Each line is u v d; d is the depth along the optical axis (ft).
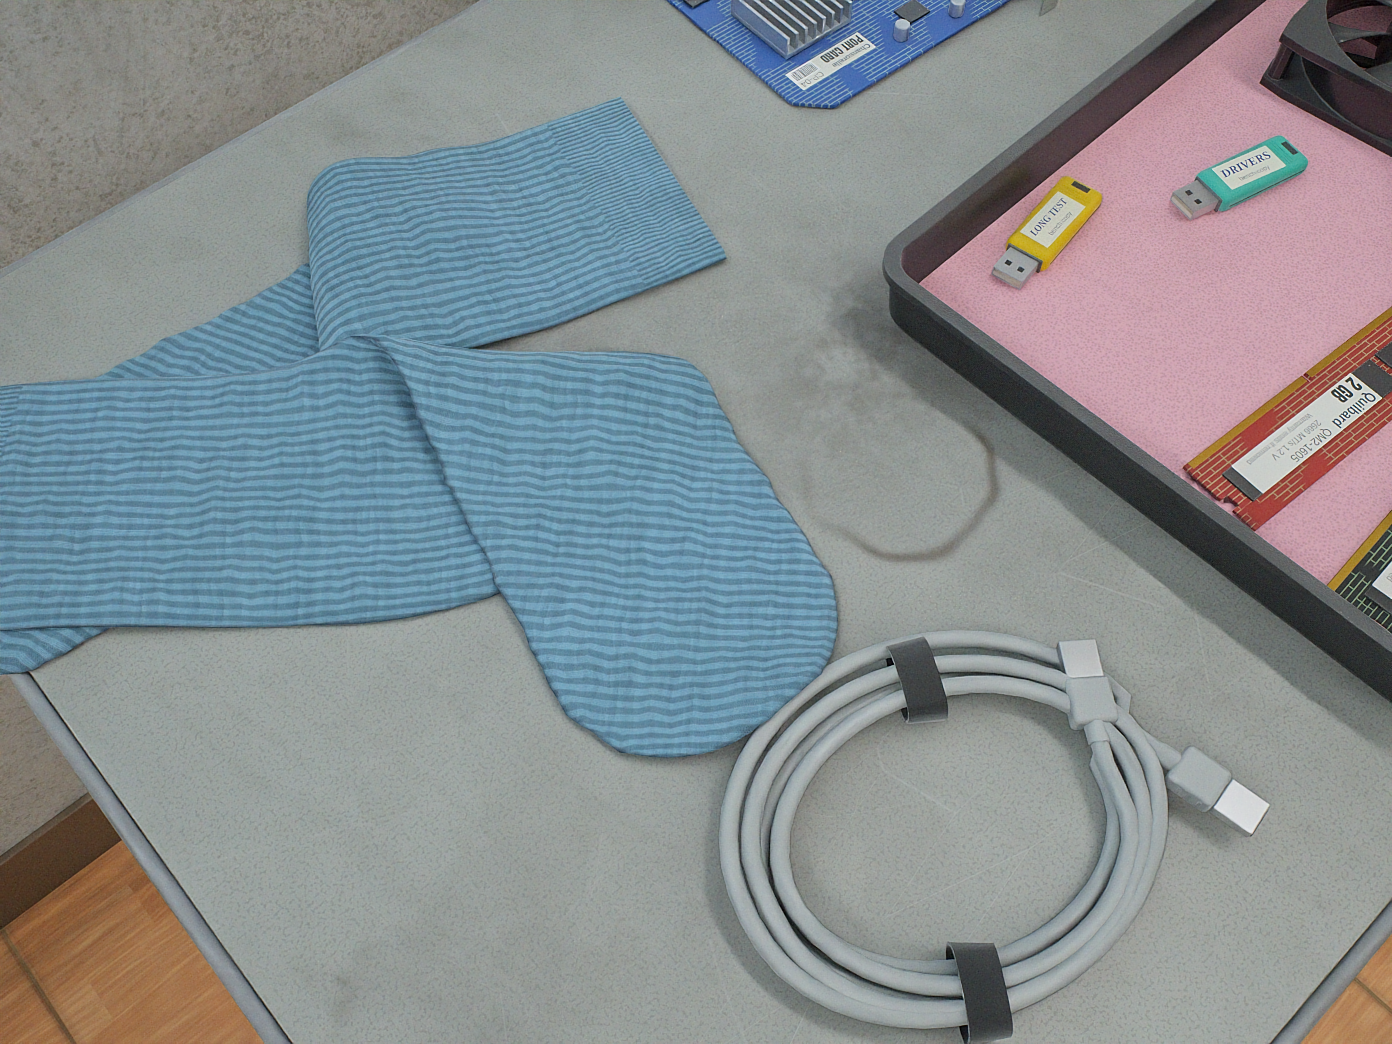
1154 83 1.770
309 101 1.807
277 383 1.521
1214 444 1.487
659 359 1.529
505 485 1.465
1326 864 1.287
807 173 1.738
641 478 1.473
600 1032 1.209
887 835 1.300
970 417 1.546
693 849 1.293
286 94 2.504
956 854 1.291
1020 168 1.631
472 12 1.899
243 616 1.402
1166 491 1.384
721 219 1.698
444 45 1.858
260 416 1.508
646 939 1.251
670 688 1.359
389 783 1.326
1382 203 1.678
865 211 1.705
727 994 1.226
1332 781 1.328
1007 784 1.326
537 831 1.302
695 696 1.350
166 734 1.351
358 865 1.285
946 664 1.345
